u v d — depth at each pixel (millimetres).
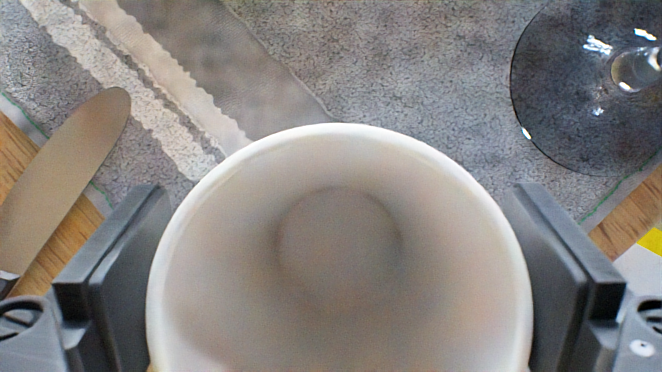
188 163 189
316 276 184
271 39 188
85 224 195
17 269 189
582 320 82
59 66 190
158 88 189
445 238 131
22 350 69
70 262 84
